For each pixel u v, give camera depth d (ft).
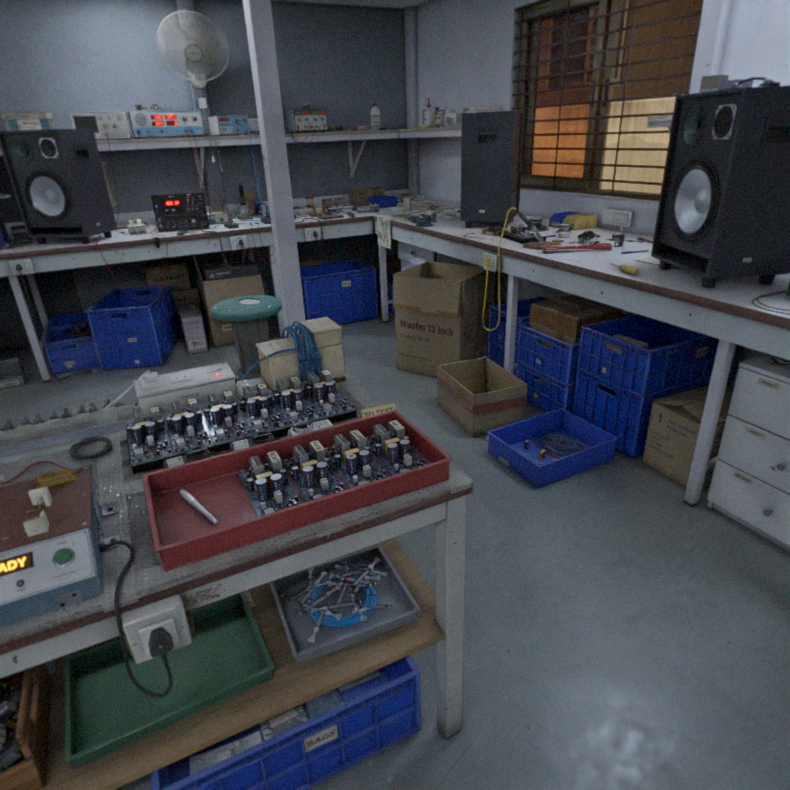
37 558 2.730
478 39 12.945
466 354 11.038
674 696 4.877
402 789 4.266
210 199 14.500
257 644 4.036
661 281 7.060
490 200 11.002
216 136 13.076
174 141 12.746
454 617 4.052
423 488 3.559
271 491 3.529
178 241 12.007
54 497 3.108
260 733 4.654
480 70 13.124
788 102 5.767
